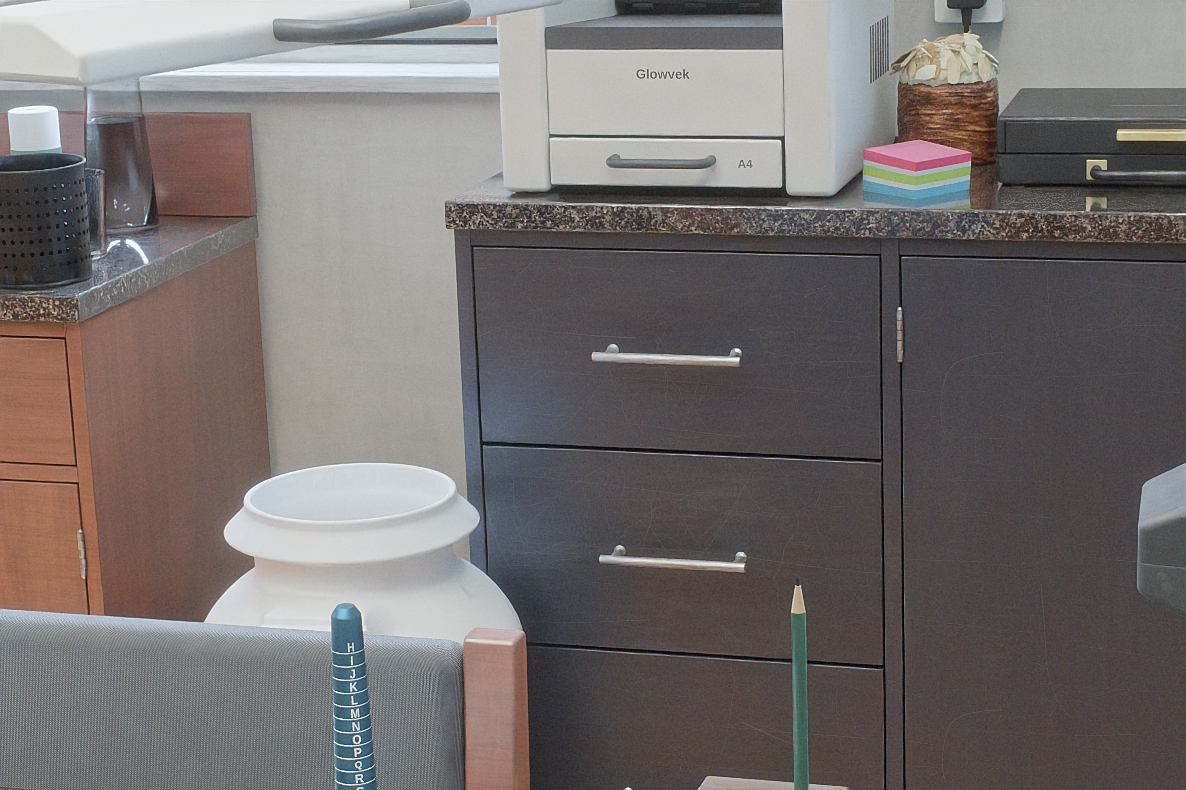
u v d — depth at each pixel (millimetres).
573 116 2724
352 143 3240
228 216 3266
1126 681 2673
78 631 1678
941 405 2657
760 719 2797
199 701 1657
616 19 2852
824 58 2632
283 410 3356
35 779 1700
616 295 2725
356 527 2590
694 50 2672
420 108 3204
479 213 2733
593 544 2801
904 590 2716
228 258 3210
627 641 2818
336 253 3282
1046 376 2619
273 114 3260
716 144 2681
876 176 2692
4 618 1700
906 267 2632
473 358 2787
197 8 1131
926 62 2810
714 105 2680
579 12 2823
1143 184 2665
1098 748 2699
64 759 1692
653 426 2749
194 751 1664
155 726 1669
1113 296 2581
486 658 1610
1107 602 2659
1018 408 2635
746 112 2672
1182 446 2598
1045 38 2973
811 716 2779
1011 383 2631
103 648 1671
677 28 2671
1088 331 2596
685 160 2660
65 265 2888
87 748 1686
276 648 1638
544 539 2816
